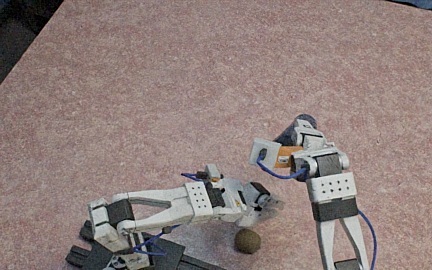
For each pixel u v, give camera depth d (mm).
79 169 979
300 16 1198
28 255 884
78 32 1186
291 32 1170
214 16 1205
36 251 888
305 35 1163
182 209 647
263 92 1073
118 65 1126
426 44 1139
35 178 970
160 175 967
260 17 1199
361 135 1007
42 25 2131
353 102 1053
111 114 1050
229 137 1012
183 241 892
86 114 1052
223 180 712
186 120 1037
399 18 1187
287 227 902
